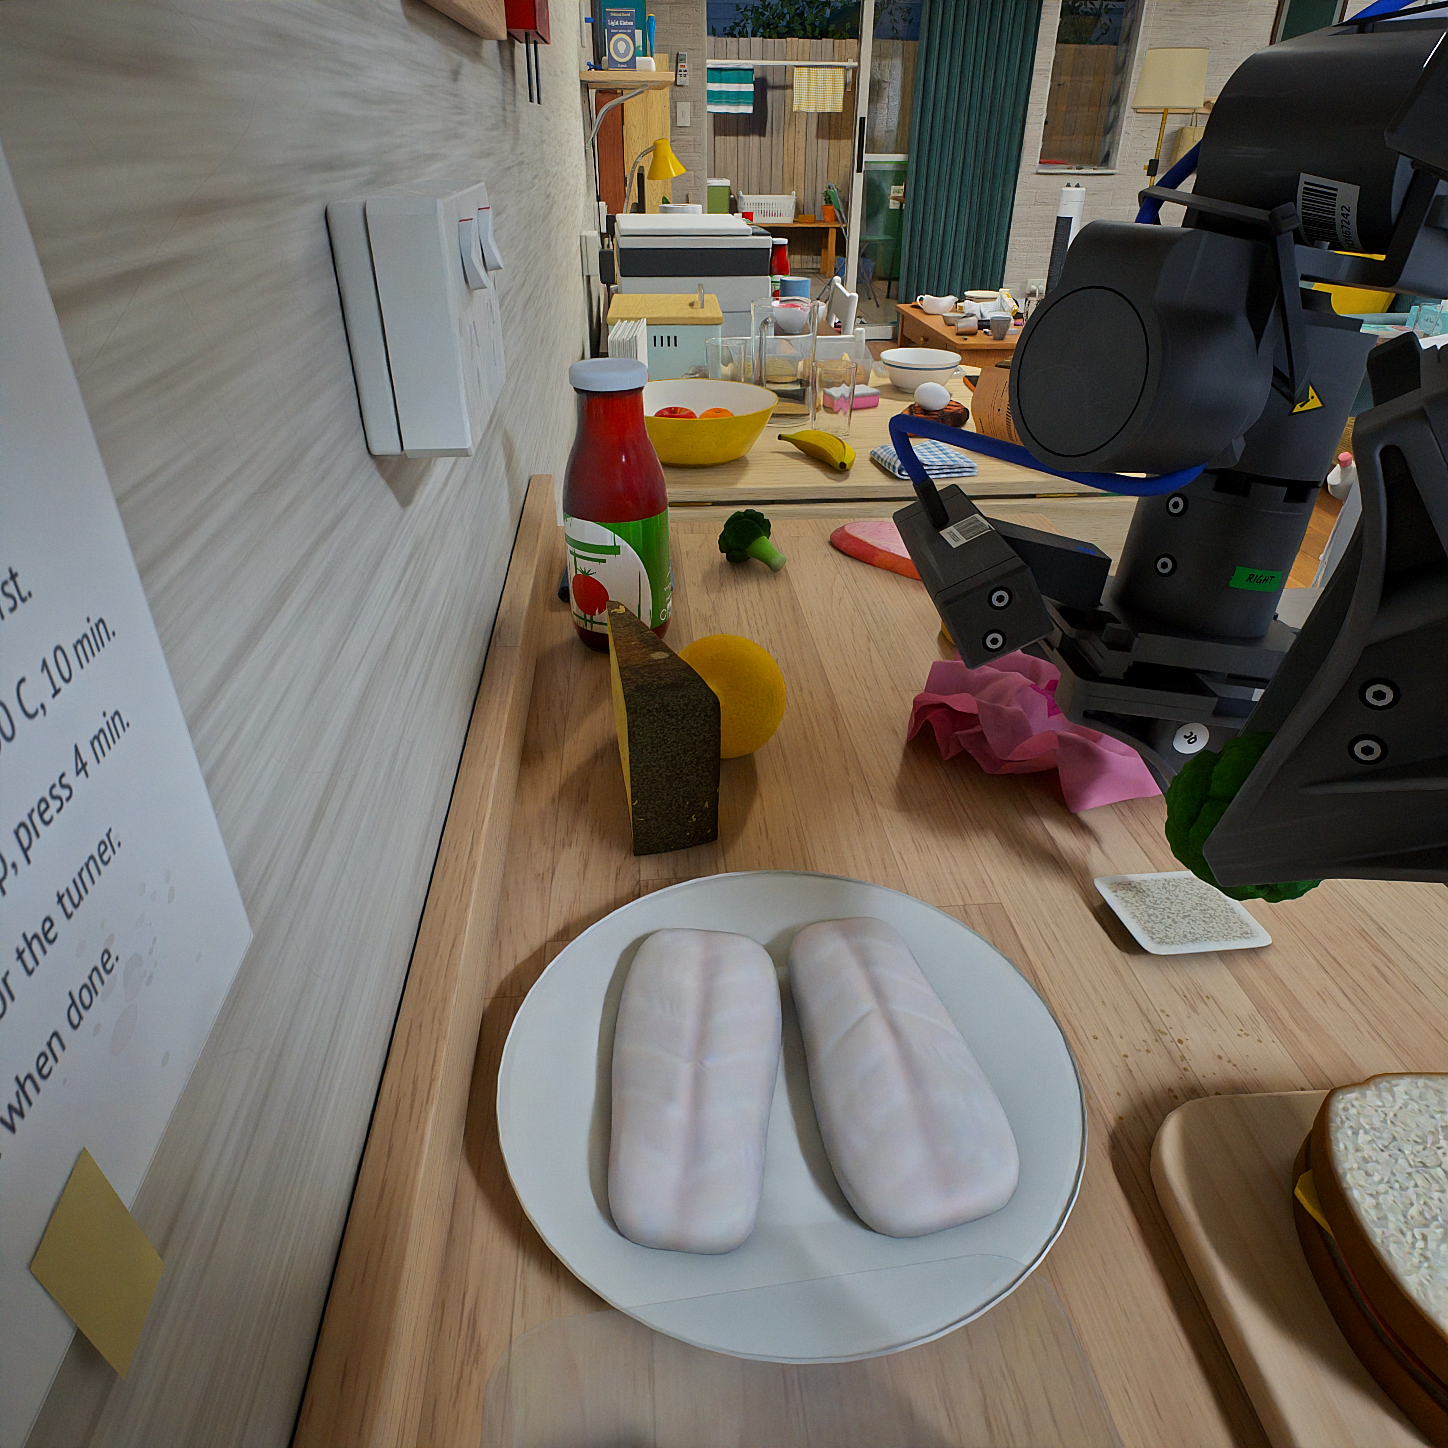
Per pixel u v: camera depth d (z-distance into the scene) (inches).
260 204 9.37
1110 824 19.46
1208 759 10.55
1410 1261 10.09
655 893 16.47
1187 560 13.62
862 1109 12.58
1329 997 15.63
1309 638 10.91
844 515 53.97
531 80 30.22
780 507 53.53
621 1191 11.62
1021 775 20.90
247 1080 8.21
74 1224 5.52
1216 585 13.56
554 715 22.81
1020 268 242.07
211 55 8.39
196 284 7.90
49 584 5.58
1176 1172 12.37
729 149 339.94
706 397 60.96
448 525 18.06
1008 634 12.48
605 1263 11.19
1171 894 17.39
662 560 24.65
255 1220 8.25
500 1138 12.45
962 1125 12.27
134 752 6.43
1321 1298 11.06
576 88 83.04
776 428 63.99
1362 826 9.03
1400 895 17.74
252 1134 8.27
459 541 19.10
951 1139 12.14
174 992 6.82
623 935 15.76
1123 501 55.26
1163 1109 13.82
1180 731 14.47
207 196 8.18
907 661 25.29
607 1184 12.24
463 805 16.78
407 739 14.24
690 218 91.16
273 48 9.91
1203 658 13.62
